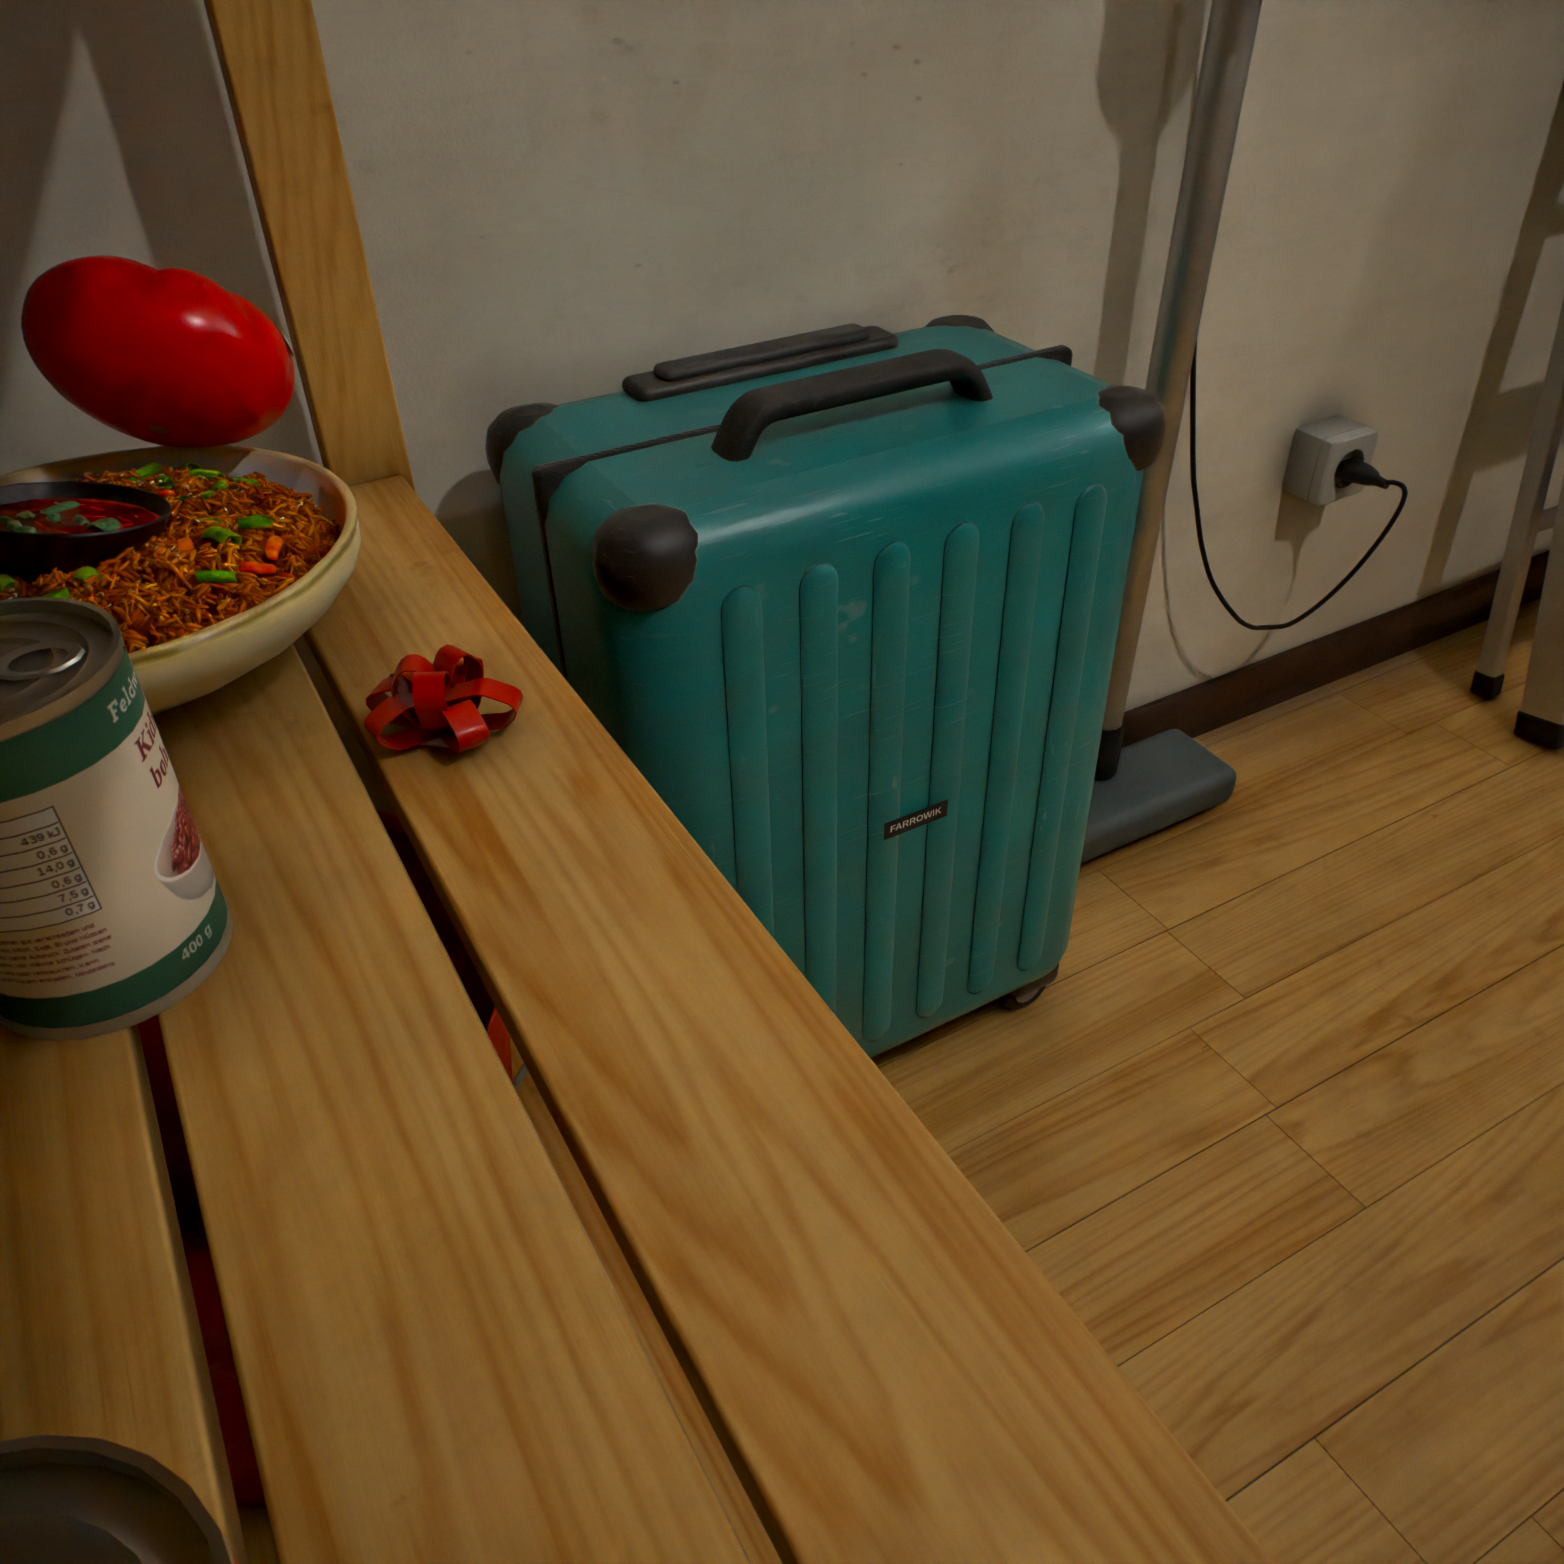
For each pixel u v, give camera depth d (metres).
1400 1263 0.877
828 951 0.849
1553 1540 0.735
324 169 0.612
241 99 0.581
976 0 0.827
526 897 0.425
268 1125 0.352
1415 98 1.066
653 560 0.624
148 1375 0.296
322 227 0.625
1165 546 1.210
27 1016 0.374
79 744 0.335
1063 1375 0.291
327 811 0.465
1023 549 0.741
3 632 0.363
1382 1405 0.799
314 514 0.551
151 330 0.519
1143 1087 1.002
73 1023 0.375
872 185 0.859
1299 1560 0.729
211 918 0.398
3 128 0.614
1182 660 1.319
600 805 0.464
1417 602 1.484
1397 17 1.011
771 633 0.683
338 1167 0.340
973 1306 0.305
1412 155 1.100
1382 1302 0.854
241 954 0.406
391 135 0.699
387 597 0.594
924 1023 0.960
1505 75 1.105
